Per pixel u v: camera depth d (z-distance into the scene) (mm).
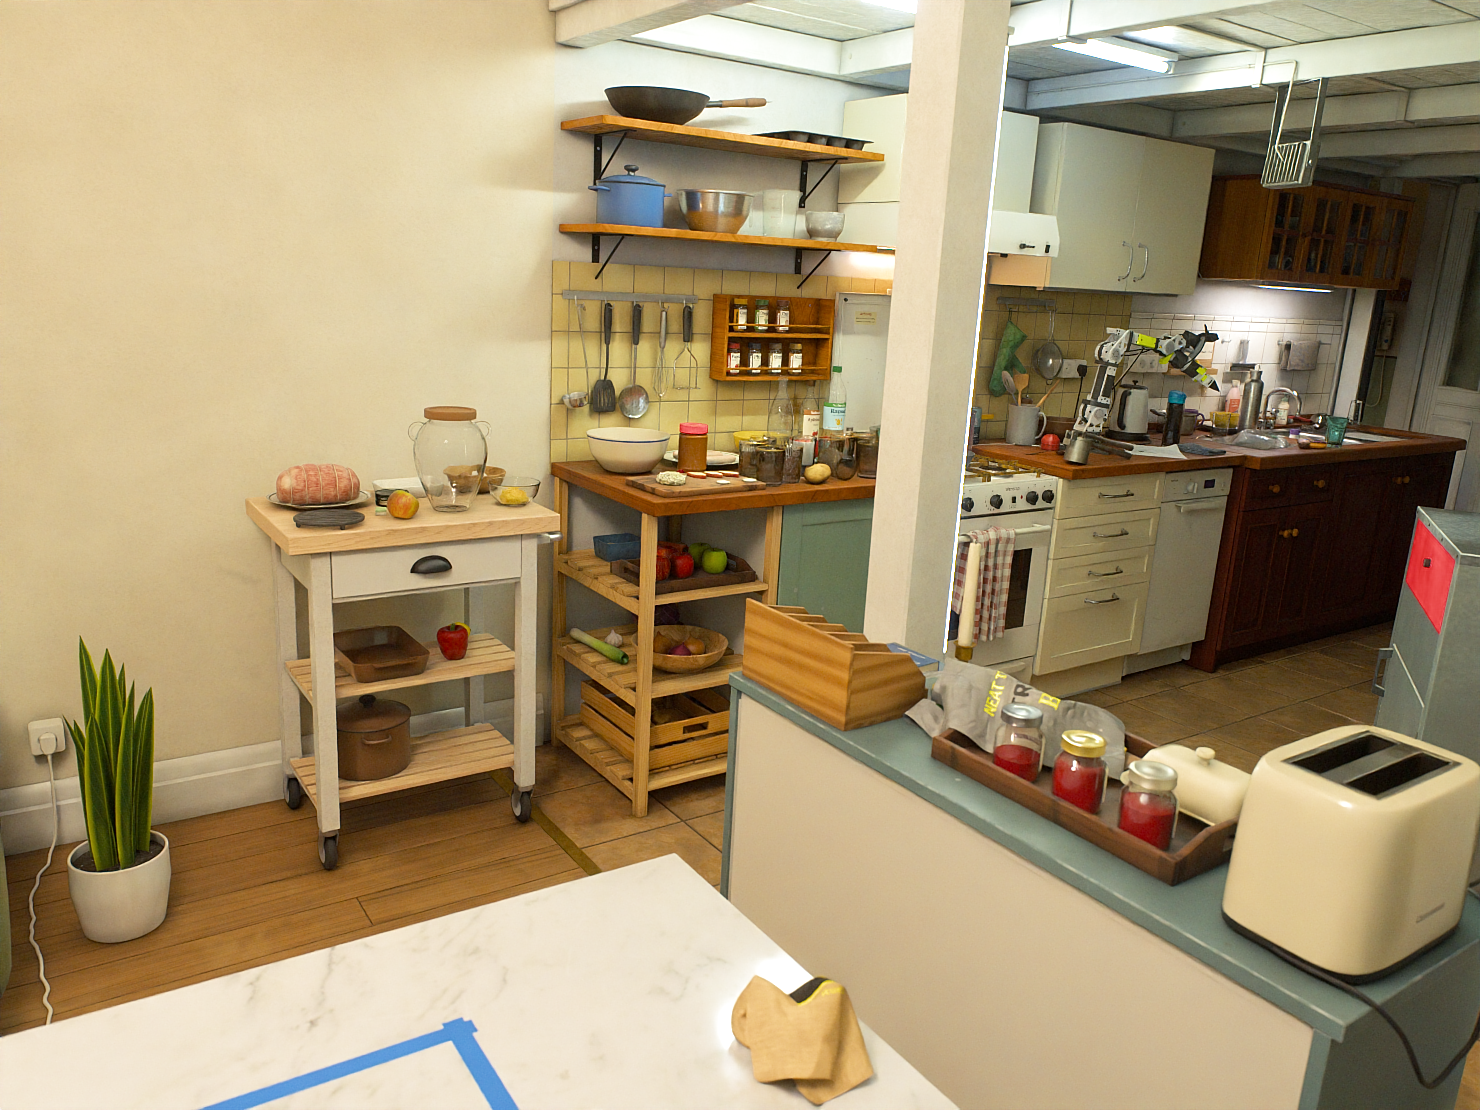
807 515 3252
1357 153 4824
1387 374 6763
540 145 3160
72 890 2426
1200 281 5025
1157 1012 1251
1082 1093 1353
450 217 3063
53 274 2578
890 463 2135
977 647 3836
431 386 3141
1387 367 6759
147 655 2880
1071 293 4546
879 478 2165
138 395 2733
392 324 3040
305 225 2859
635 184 3108
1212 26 3099
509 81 3069
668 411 3590
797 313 3779
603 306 3376
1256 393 4895
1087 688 4343
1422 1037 1216
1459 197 6128
